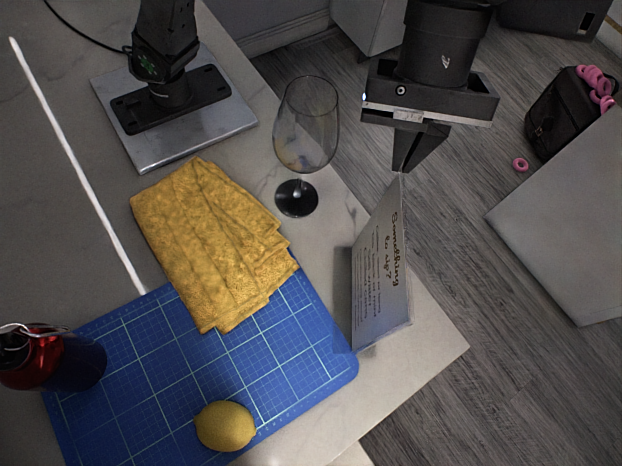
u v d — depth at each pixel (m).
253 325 0.524
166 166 0.609
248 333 0.519
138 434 0.457
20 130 0.604
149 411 0.468
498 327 1.511
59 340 0.377
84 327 0.497
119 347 0.493
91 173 0.589
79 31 0.692
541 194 1.391
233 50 0.723
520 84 2.076
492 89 0.297
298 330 0.528
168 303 0.522
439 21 0.260
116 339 0.496
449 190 1.742
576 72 1.608
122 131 0.611
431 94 0.287
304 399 0.494
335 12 1.941
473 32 0.264
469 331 1.491
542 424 1.383
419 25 0.269
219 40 0.729
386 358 0.530
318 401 0.495
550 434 1.372
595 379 1.472
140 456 0.448
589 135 1.146
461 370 1.427
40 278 0.518
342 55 2.002
